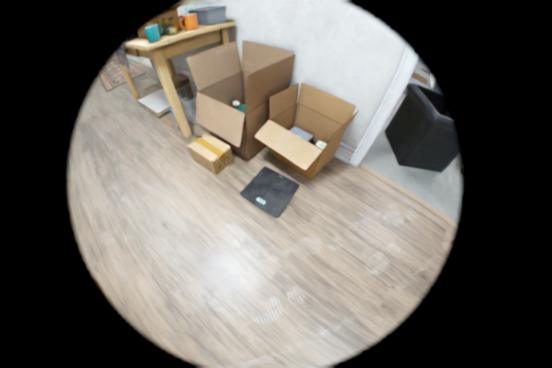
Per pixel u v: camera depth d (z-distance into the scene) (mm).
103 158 1331
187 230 995
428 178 1240
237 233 990
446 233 966
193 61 1027
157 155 1346
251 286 832
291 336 703
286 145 1017
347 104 997
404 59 676
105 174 1230
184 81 1817
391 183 1201
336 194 1150
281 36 1023
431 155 1162
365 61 821
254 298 800
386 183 1207
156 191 1148
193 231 992
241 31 1175
